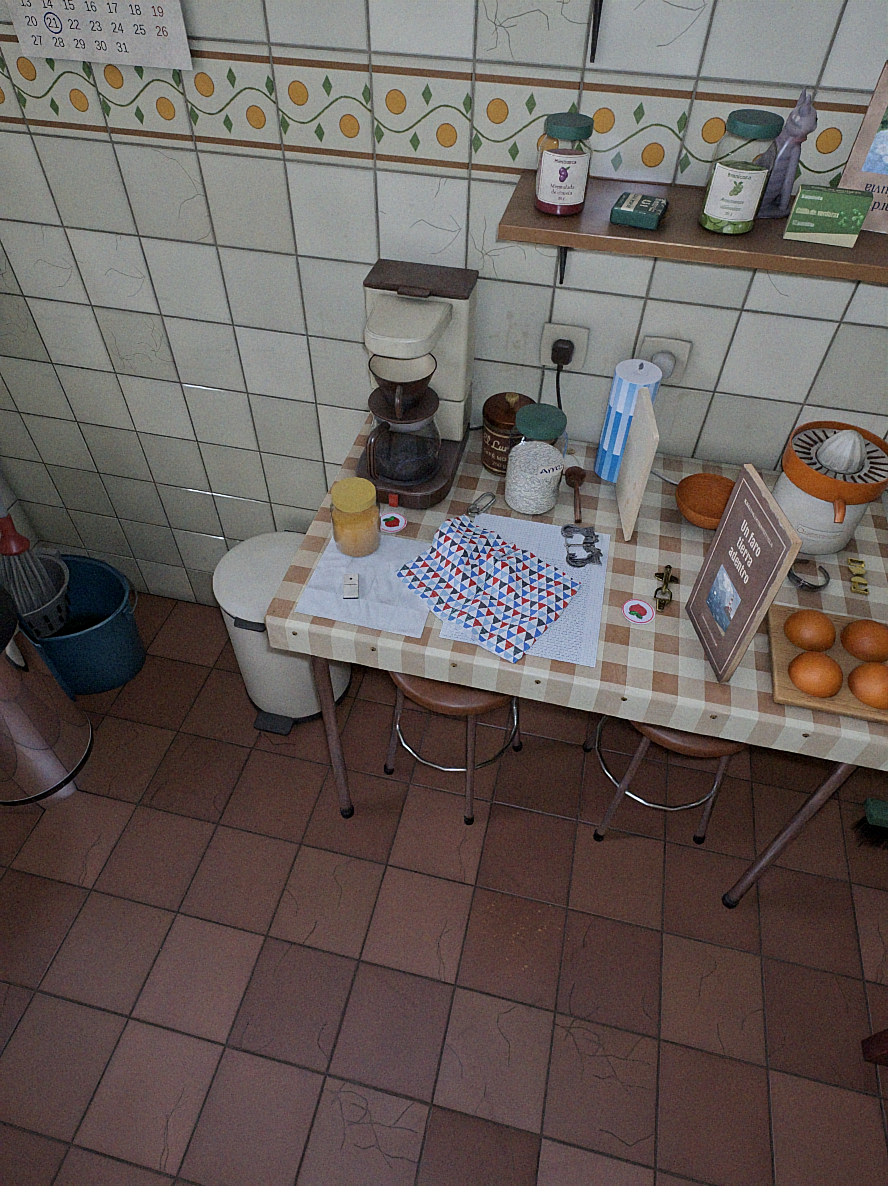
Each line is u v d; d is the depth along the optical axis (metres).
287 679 1.705
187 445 1.656
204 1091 1.327
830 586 1.158
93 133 1.192
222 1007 1.418
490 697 1.361
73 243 1.348
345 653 1.105
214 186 1.210
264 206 1.216
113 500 1.857
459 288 1.126
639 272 1.154
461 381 1.233
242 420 1.565
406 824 1.673
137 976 1.452
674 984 1.459
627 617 1.106
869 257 0.904
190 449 1.663
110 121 1.172
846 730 0.982
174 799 1.704
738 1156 1.277
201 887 1.570
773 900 1.572
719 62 0.941
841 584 1.162
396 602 1.119
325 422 1.517
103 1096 1.320
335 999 1.431
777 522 0.849
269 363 1.442
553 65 0.985
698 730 1.038
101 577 1.891
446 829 1.666
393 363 1.181
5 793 1.595
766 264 0.915
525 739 1.826
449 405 1.271
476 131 1.062
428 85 1.034
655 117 1.000
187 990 1.437
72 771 1.673
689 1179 1.256
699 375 1.256
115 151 1.207
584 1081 1.347
